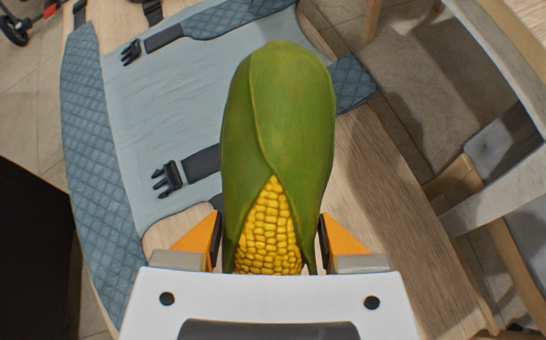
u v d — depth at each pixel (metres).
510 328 0.663
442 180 0.541
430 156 0.907
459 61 1.024
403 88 0.992
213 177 0.437
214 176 0.437
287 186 0.153
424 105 0.967
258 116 0.153
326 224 0.172
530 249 0.367
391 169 0.434
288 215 0.157
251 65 0.161
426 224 0.404
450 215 0.461
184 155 0.451
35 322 0.522
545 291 0.346
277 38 0.516
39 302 0.537
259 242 0.158
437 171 0.890
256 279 0.122
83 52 0.548
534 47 0.164
